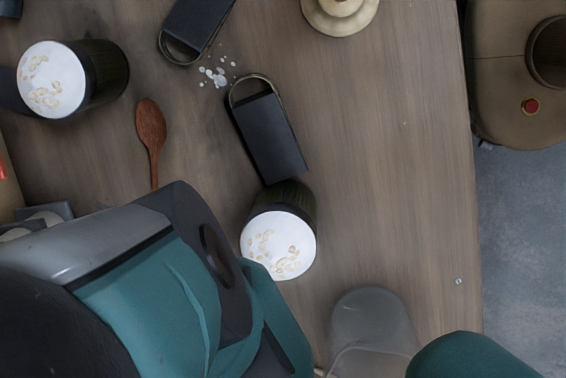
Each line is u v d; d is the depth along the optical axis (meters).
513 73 1.075
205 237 0.060
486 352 0.097
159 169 0.560
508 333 1.575
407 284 0.571
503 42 1.057
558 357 1.585
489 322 1.570
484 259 1.502
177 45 0.514
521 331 1.568
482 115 1.123
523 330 1.566
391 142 0.521
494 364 0.092
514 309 1.545
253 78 0.516
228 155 0.546
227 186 0.557
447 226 0.543
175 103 0.534
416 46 0.487
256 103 0.493
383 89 0.505
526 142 1.122
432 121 0.509
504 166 1.404
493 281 1.522
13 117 0.561
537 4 1.022
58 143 0.565
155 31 0.511
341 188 0.543
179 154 0.552
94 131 0.555
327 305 0.591
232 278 0.063
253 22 0.498
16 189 0.580
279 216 0.440
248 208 0.563
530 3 1.023
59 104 0.420
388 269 0.568
